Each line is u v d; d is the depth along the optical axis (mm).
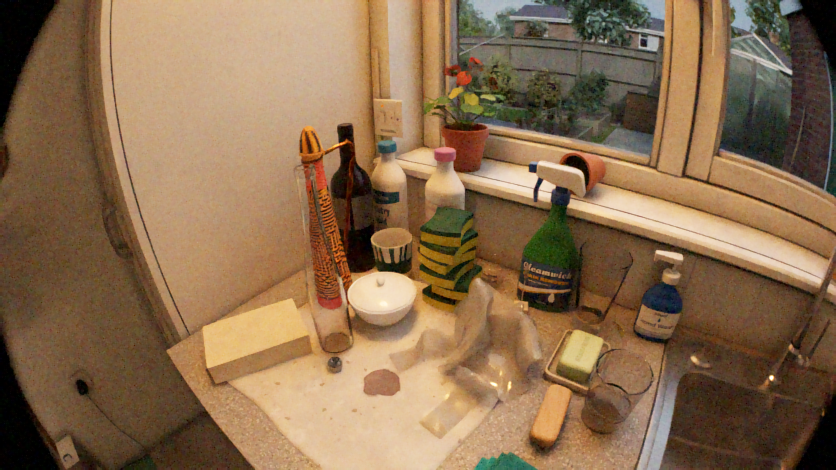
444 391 500
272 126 631
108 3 293
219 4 458
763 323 461
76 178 745
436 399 487
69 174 718
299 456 396
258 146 619
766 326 458
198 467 1080
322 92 702
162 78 429
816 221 418
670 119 569
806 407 312
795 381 374
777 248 454
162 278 518
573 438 413
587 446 398
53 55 510
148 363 1084
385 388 505
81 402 799
